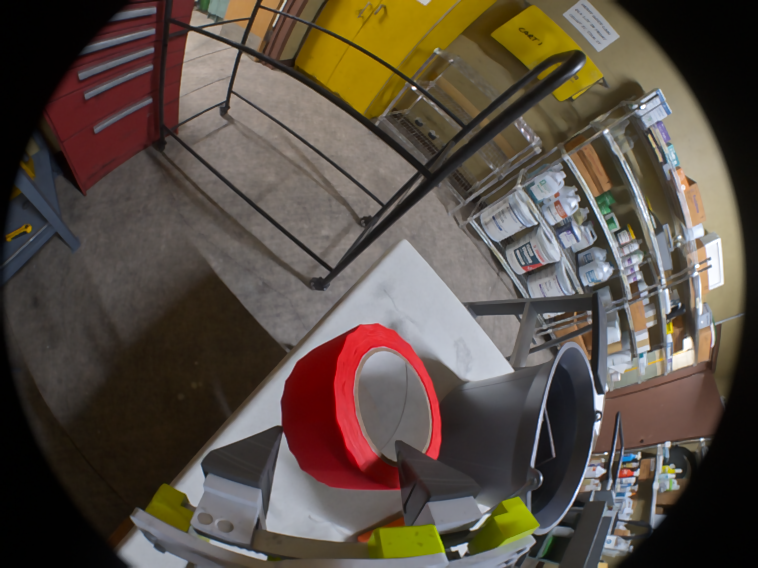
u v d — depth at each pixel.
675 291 1.073
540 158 1.525
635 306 1.270
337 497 0.289
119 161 0.759
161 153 0.942
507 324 1.858
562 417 0.373
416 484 0.096
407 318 0.457
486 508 0.396
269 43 1.338
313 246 1.252
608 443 1.763
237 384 0.880
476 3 0.807
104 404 0.514
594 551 0.315
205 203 1.027
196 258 0.943
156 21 0.299
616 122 0.733
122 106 0.506
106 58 0.258
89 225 0.642
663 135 0.577
